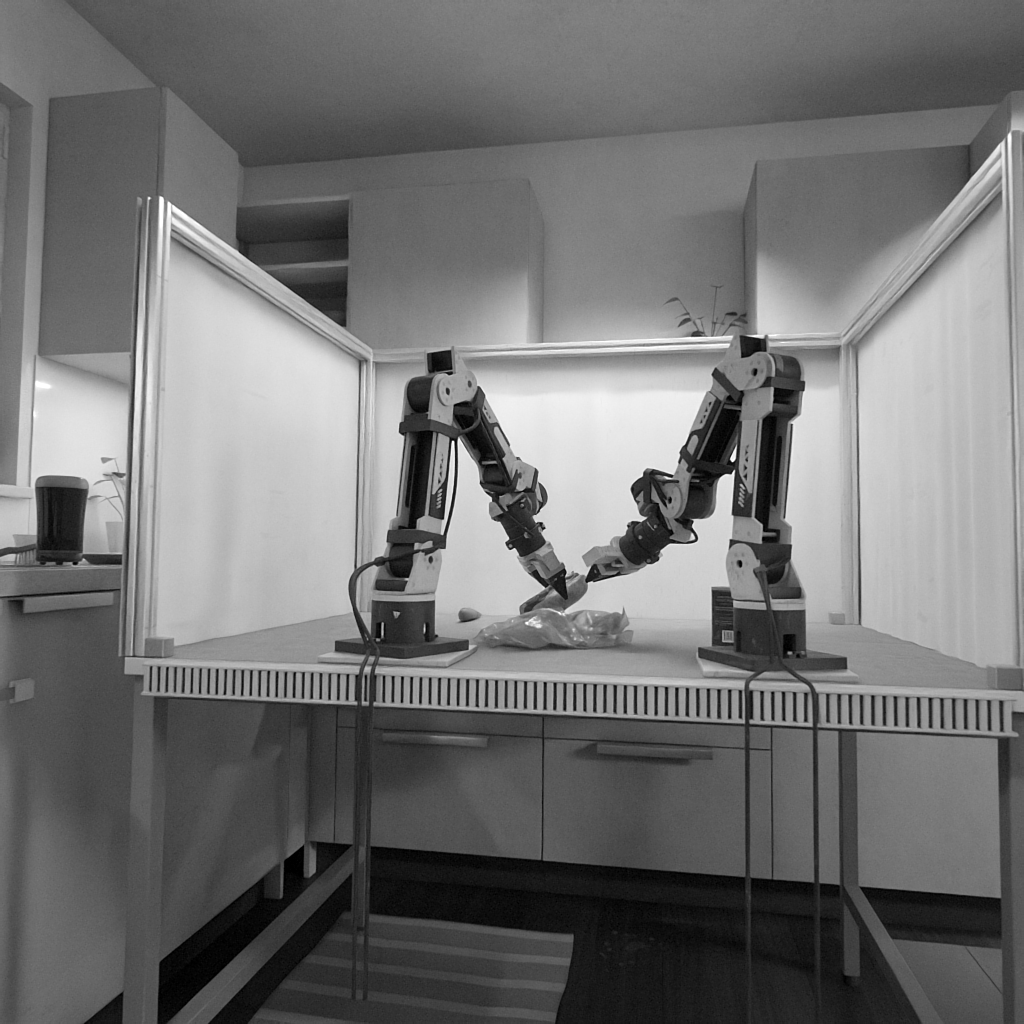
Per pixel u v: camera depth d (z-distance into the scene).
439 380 1.209
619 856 2.111
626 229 2.828
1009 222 0.972
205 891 1.759
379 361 2.053
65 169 2.100
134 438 1.149
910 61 2.402
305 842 2.294
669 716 0.965
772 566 1.056
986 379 1.118
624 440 1.948
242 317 1.464
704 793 2.081
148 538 1.139
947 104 2.628
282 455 1.626
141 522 1.148
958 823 1.967
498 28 2.272
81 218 2.083
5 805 1.220
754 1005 1.663
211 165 2.262
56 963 1.324
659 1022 1.599
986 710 0.903
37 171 2.083
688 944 1.920
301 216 2.812
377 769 2.246
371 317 2.610
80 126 2.099
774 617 1.034
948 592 1.255
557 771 2.154
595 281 2.838
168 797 1.626
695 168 2.795
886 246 2.328
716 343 1.891
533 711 0.994
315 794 2.275
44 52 2.106
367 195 2.637
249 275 1.421
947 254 1.267
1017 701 0.925
